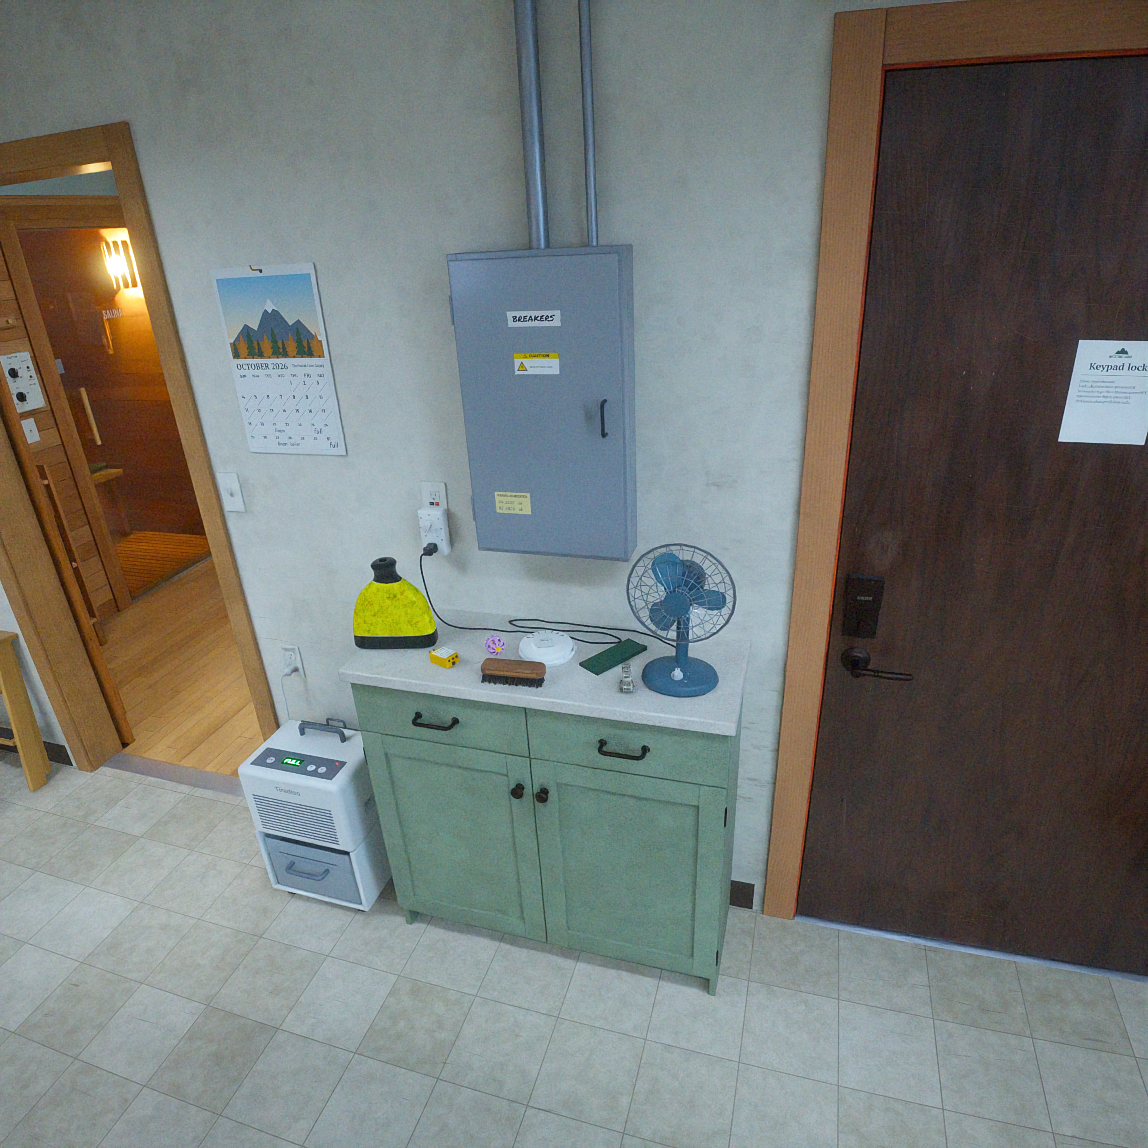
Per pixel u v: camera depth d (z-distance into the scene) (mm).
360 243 1654
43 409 3641
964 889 1913
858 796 1887
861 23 1214
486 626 1911
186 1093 1731
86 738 2825
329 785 1974
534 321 1510
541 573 1882
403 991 1966
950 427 1460
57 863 2431
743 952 2025
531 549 1740
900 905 1996
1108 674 1570
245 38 1533
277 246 1715
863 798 1885
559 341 1513
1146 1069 1657
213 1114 1686
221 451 2018
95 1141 1631
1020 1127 1571
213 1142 1629
